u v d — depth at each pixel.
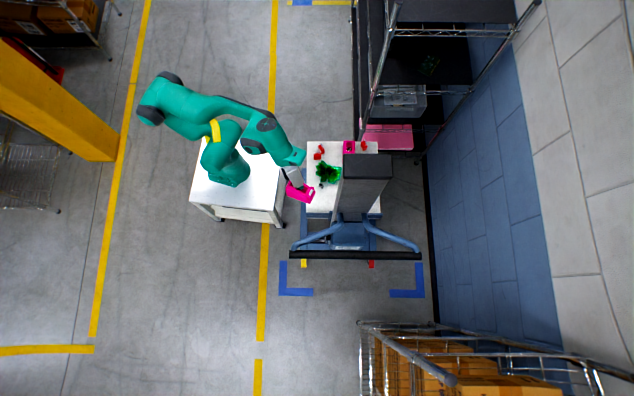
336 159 1.874
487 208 1.551
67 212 2.469
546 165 1.143
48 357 2.214
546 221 1.141
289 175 1.342
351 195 1.101
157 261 2.364
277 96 2.683
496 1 1.268
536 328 1.184
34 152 2.436
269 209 1.854
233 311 2.268
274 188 1.885
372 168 0.927
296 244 1.245
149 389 2.153
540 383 0.837
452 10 1.260
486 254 1.556
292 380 2.153
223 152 1.546
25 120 1.951
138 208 2.466
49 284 2.336
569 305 1.030
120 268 2.357
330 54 2.774
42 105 1.848
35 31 2.628
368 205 1.220
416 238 2.371
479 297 1.617
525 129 1.264
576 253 1.003
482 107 1.603
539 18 1.179
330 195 1.821
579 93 0.997
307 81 2.713
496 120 1.475
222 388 2.148
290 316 2.253
